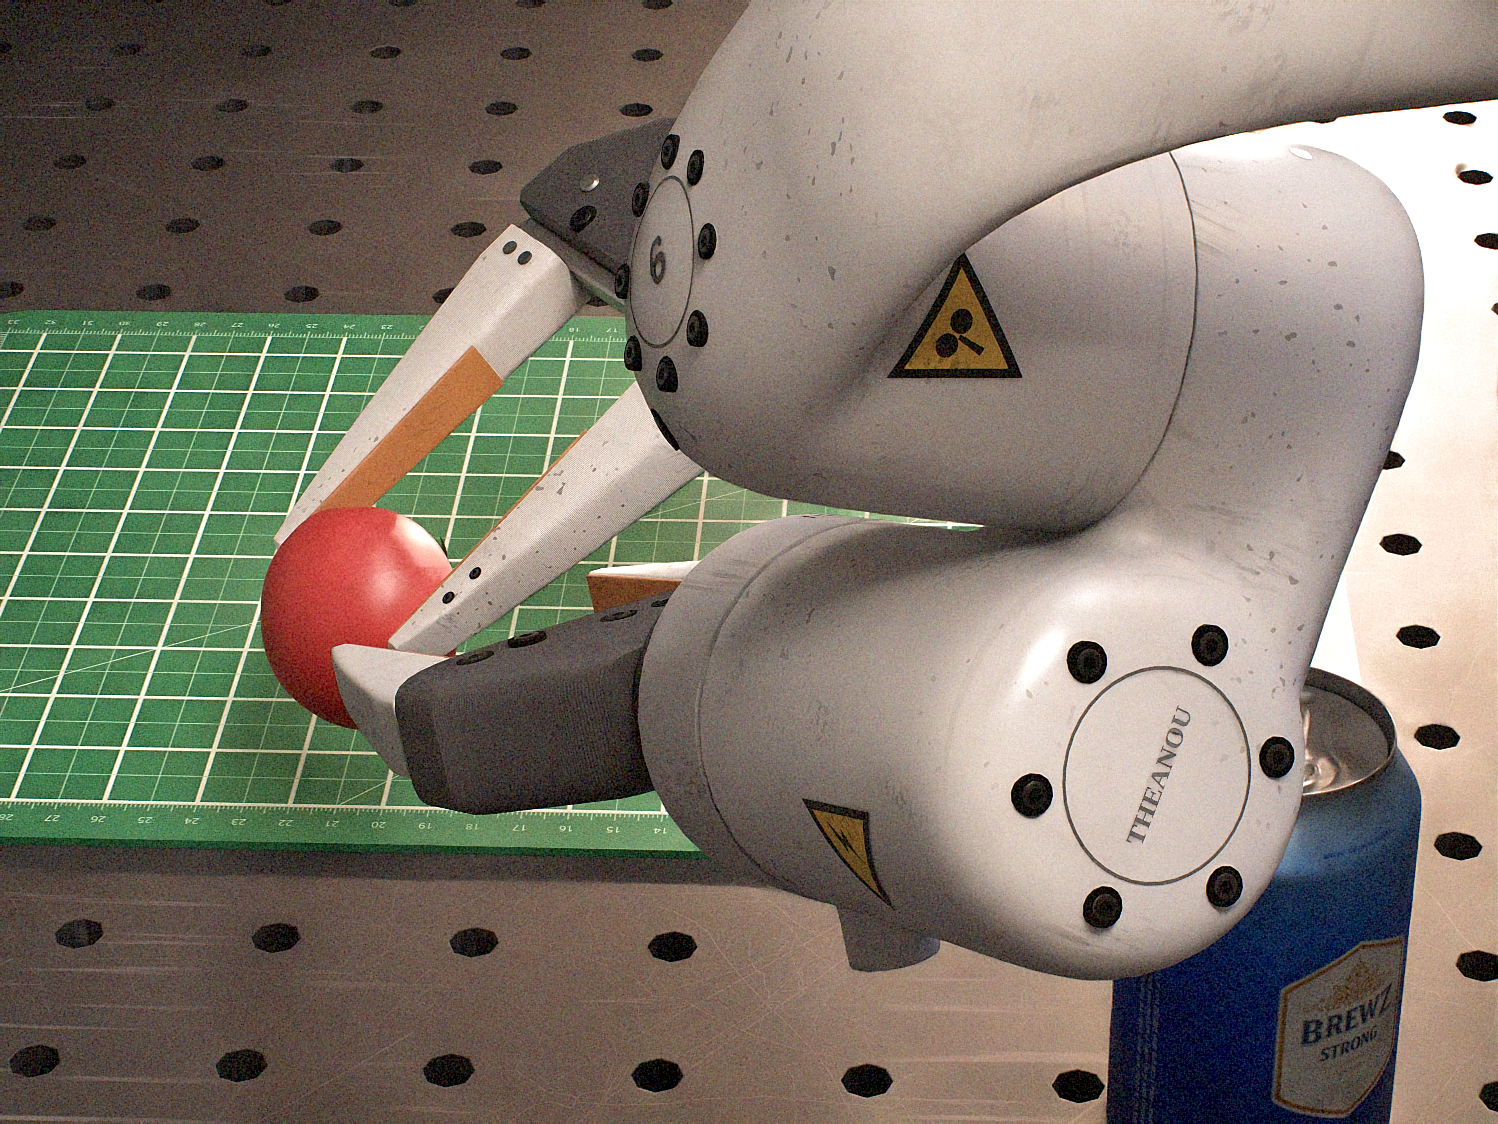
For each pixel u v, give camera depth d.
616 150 0.961
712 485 1.112
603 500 0.893
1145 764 0.599
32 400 1.164
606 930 0.926
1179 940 0.607
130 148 1.332
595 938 0.923
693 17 1.428
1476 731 0.997
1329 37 0.503
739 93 0.572
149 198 1.296
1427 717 1.003
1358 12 0.501
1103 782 0.595
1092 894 0.596
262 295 1.230
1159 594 0.602
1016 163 0.522
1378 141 1.321
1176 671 0.601
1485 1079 0.871
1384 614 1.048
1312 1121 0.805
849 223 0.542
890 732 0.608
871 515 1.095
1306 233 0.609
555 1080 0.876
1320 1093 0.801
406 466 0.956
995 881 0.594
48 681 1.024
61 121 1.353
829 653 0.636
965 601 0.609
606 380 1.170
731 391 0.578
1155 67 0.510
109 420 1.152
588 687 0.733
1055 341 0.584
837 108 0.542
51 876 0.949
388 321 1.207
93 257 1.256
